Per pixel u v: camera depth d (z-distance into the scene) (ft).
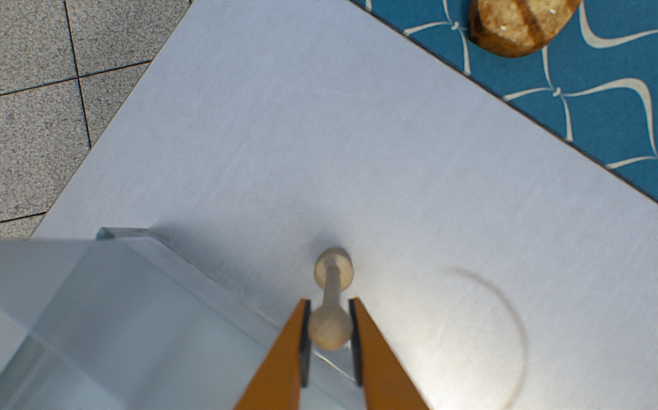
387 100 0.675
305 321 0.360
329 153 0.678
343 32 0.682
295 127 0.682
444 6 0.662
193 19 0.698
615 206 0.648
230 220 0.684
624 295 0.643
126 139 0.699
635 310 0.642
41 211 3.691
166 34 3.664
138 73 3.670
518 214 0.657
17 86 3.734
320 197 0.676
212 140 0.690
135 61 3.675
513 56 0.635
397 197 0.669
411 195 0.668
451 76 0.669
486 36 0.615
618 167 0.639
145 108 0.699
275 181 0.682
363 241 0.670
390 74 0.676
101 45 3.697
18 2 3.758
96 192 0.700
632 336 0.641
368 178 0.673
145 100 0.699
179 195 0.691
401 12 0.666
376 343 0.309
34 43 3.737
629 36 0.644
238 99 0.690
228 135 0.689
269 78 0.687
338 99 0.679
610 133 0.641
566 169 0.654
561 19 0.595
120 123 0.701
